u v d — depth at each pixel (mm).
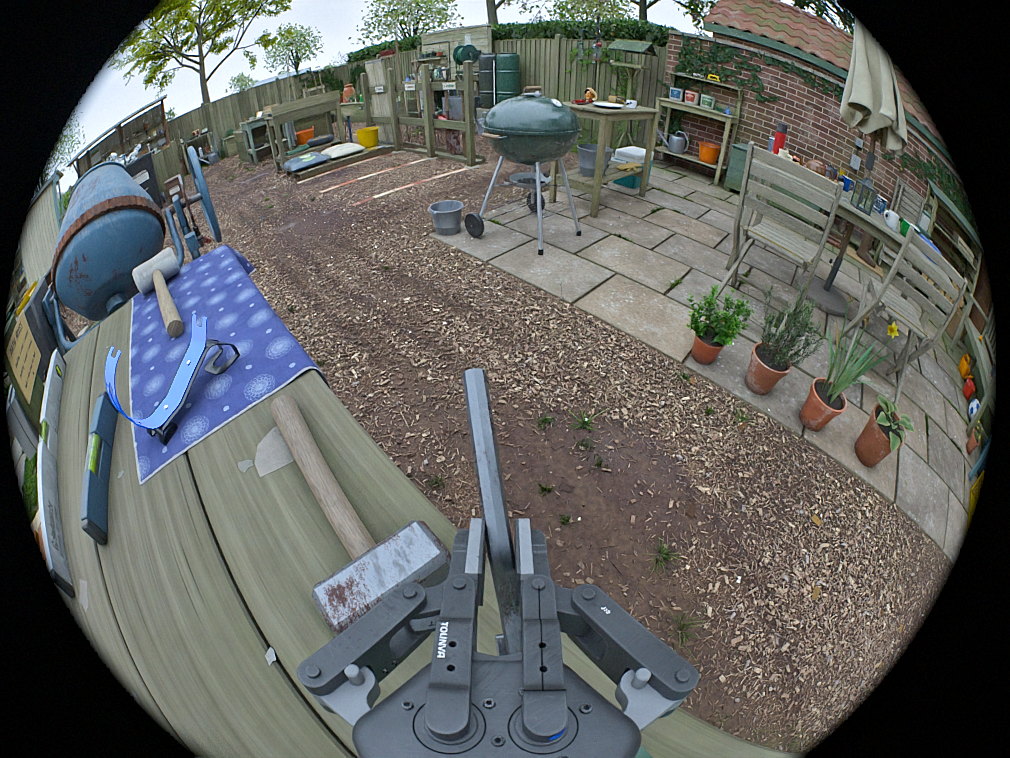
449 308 1835
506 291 1940
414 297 1929
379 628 108
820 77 2170
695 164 4007
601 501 1117
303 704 178
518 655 102
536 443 1281
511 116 1769
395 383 1495
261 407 383
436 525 295
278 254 2391
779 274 2181
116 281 664
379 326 1764
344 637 102
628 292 1943
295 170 3729
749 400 1387
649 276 2066
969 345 1591
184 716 123
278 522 288
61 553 171
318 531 286
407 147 4451
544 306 1844
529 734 70
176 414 369
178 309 540
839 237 2695
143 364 436
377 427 1324
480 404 187
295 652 208
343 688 88
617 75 4017
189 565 243
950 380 1391
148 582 217
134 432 343
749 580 884
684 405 1395
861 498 991
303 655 208
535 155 1911
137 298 585
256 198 3528
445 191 3121
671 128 3936
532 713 74
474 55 4933
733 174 3345
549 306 1864
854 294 2083
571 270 2098
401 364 1570
